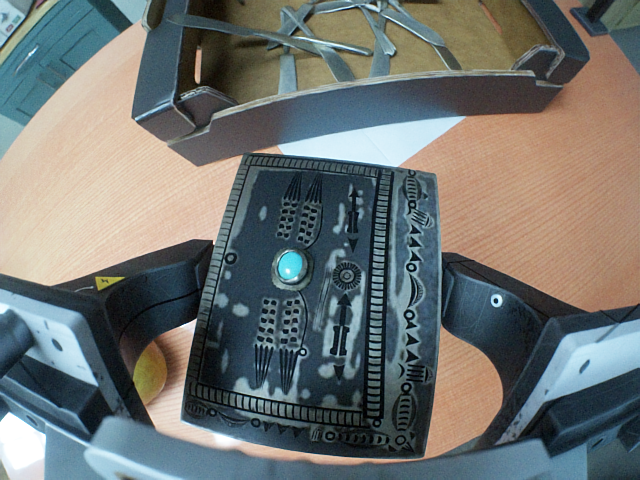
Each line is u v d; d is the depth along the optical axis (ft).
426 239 0.329
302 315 0.300
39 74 2.409
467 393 0.788
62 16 1.969
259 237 0.335
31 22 1.705
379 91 0.719
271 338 0.292
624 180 0.746
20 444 1.081
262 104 0.718
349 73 0.916
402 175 0.365
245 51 1.030
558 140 0.822
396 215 0.342
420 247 0.325
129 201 1.051
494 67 0.869
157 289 0.273
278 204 0.352
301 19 0.973
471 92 0.731
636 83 0.750
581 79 0.817
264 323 0.297
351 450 0.242
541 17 0.507
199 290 0.313
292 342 0.289
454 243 0.854
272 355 0.284
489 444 0.170
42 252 1.134
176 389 0.934
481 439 0.184
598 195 0.770
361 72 0.942
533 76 0.616
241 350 0.286
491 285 0.262
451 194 0.871
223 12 1.091
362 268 0.318
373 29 0.920
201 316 0.301
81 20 2.193
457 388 0.797
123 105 1.134
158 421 0.931
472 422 0.770
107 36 2.675
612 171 0.762
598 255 0.750
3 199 1.298
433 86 0.703
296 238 0.334
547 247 0.797
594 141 0.789
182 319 0.302
